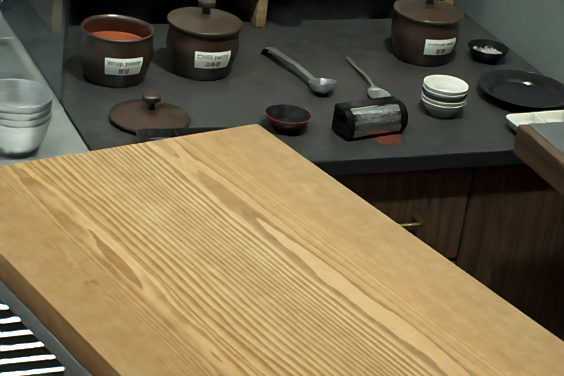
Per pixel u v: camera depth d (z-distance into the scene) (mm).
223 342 1779
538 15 2986
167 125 2503
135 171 2134
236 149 2233
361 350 1799
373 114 2577
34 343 2470
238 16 3018
